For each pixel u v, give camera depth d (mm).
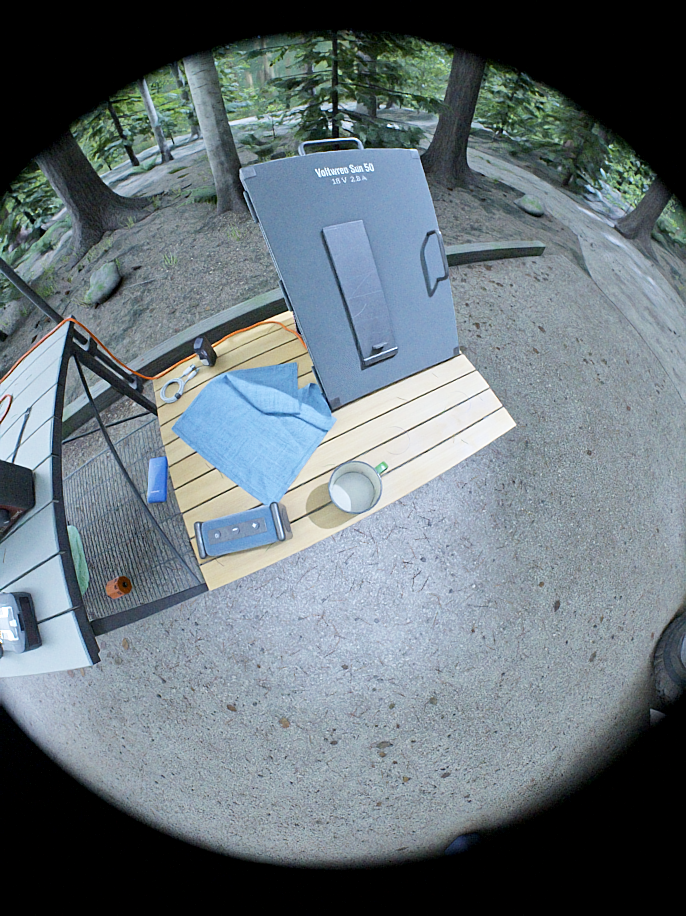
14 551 181
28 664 129
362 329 438
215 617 776
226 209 1507
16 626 125
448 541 861
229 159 1137
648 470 910
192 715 625
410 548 858
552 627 718
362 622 777
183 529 881
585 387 1082
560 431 993
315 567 842
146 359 1031
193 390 548
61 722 468
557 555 816
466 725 607
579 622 708
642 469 916
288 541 442
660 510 831
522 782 429
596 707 527
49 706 491
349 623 776
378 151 277
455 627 756
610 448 962
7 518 162
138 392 584
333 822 425
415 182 324
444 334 510
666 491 863
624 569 758
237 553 434
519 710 603
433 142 1701
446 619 768
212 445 501
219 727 615
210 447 499
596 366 1138
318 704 670
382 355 475
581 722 513
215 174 1222
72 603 171
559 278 1440
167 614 769
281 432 506
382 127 1297
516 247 1378
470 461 956
